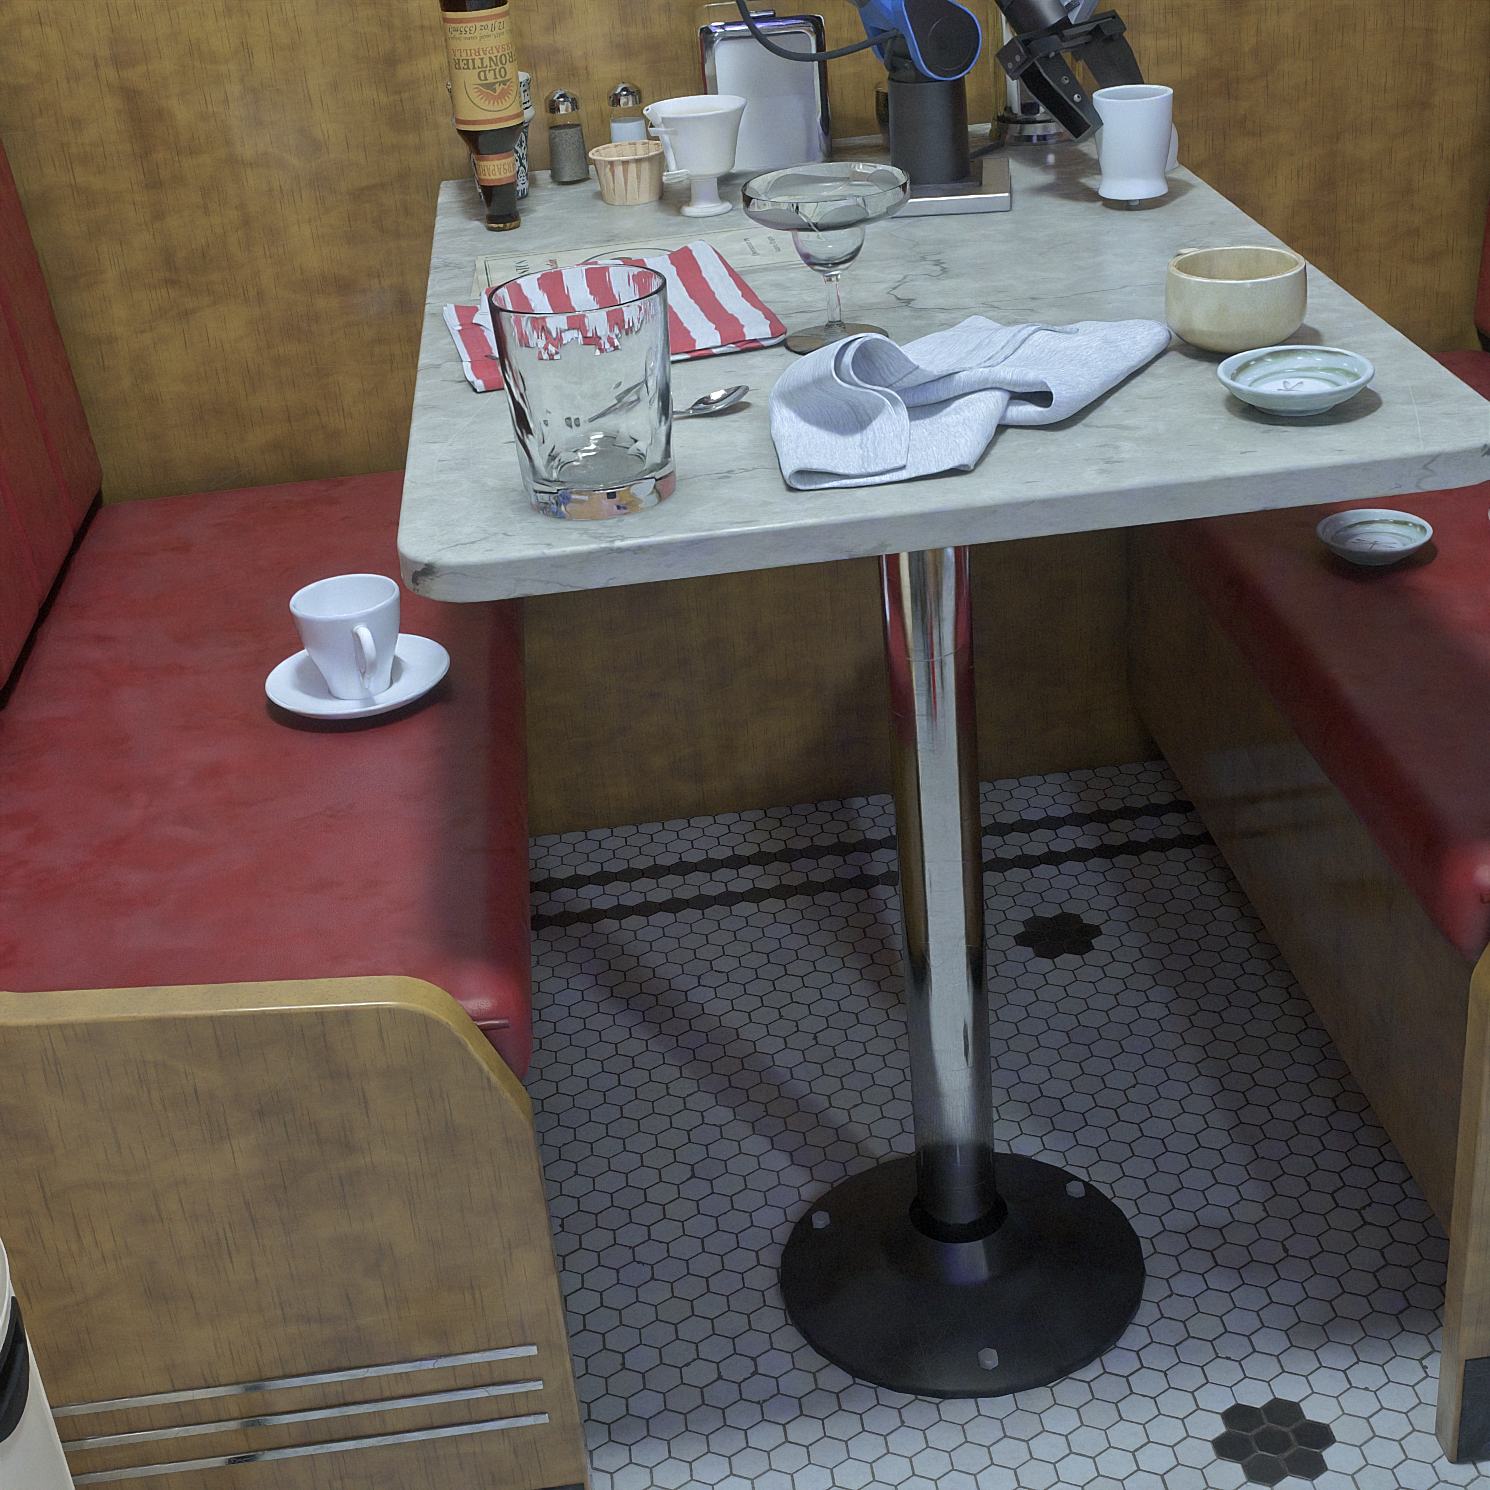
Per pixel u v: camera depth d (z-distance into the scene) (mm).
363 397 2281
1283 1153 1913
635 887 2411
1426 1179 1698
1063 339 1457
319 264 2215
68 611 2020
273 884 1536
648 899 2386
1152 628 2368
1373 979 1768
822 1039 2125
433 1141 1366
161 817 1640
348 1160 1366
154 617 1989
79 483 2168
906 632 1525
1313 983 1934
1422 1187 1709
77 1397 1428
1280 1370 1682
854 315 1648
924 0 1831
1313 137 2259
